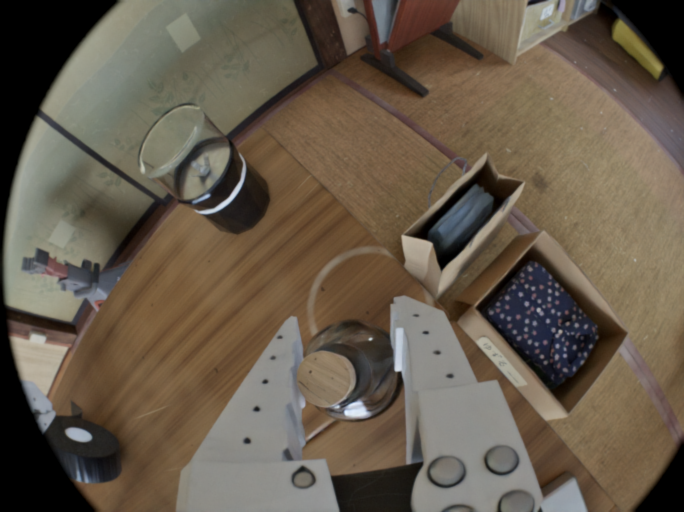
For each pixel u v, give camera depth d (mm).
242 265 209
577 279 638
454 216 629
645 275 770
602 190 864
